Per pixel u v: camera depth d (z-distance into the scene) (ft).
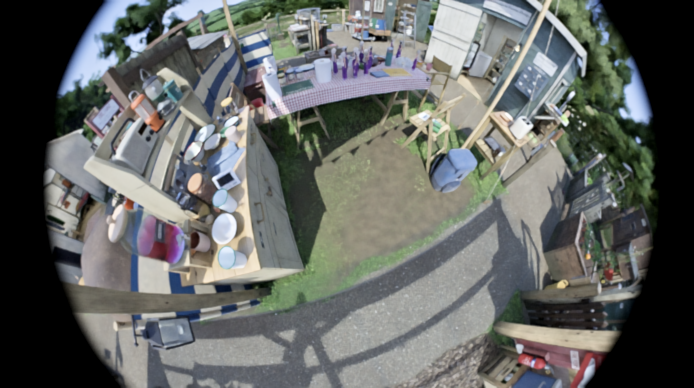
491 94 8.262
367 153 6.211
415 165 6.013
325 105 7.473
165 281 1.204
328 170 5.793
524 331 1.802
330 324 3.435
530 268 3.789
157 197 1.241
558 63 2.878
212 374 1.849
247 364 2.427
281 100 4.037
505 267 3.975
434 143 6.652
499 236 4.593
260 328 3.160
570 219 3.641
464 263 4.225
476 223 4.884
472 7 5.240
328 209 5.087
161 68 1.777
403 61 5.694
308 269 4.186
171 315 0.966
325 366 2.741
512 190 5.602
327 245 4.552
